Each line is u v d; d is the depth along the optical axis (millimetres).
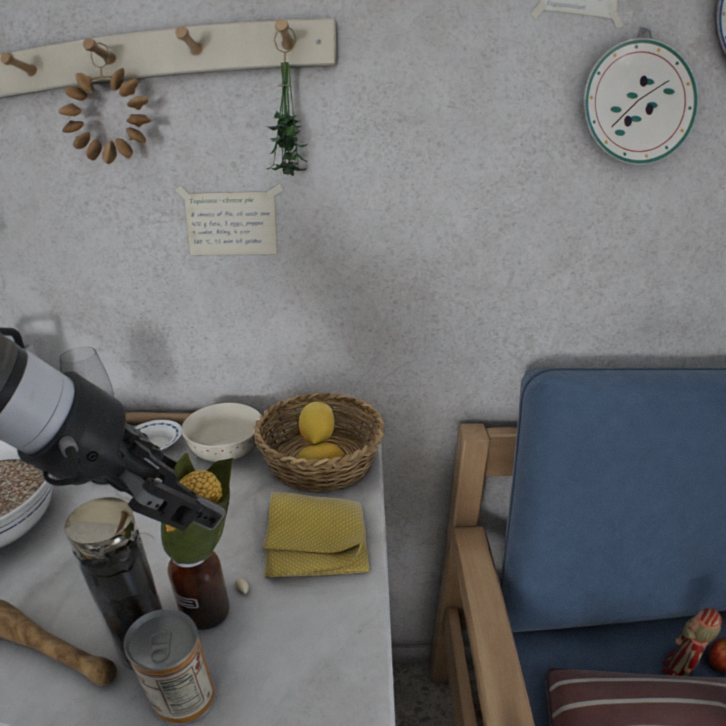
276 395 1037
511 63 763
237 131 819
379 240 898
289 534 739
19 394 324
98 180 854
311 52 750
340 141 826
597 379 869
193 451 902
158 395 1042
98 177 851
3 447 833
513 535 962
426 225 885
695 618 847
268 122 813
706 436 867
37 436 341
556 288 929
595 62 755
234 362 1006
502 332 969
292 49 722
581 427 864
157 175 851
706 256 891
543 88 778
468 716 952
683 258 895
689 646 857
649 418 859
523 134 812
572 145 817
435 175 847
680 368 890
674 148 790
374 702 539
